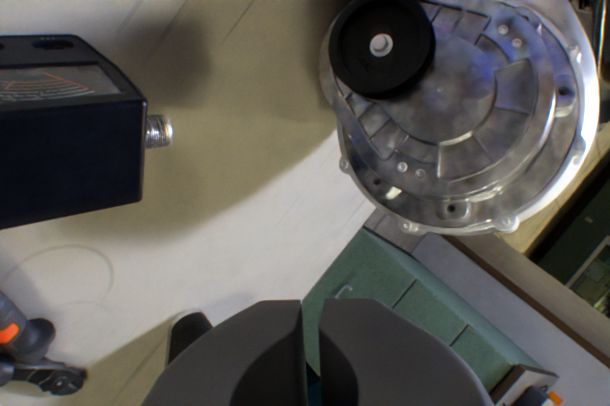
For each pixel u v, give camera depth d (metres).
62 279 0.335
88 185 0.217
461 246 2.269
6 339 0.305
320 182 0.443
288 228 0.451
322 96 0.387
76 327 0.365
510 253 2.291
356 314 0.136
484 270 2.194
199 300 0.432
